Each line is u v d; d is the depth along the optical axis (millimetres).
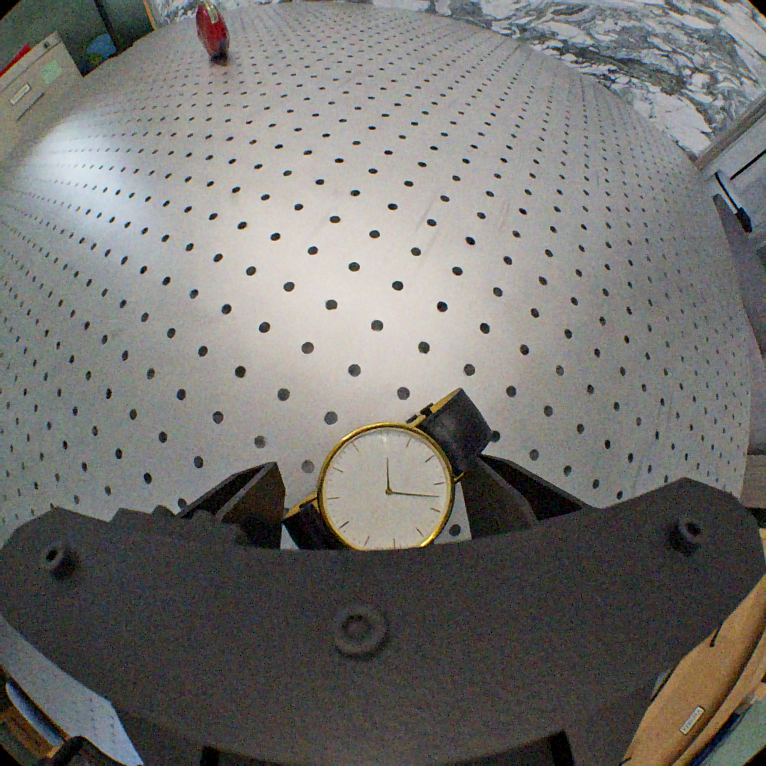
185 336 132
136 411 122
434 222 157
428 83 191
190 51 203
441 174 164
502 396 140
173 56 202
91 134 160
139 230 140
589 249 165
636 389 149
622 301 160
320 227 148
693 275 182
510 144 179
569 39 217
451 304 146
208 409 127
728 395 162
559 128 198
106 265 134
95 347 125
